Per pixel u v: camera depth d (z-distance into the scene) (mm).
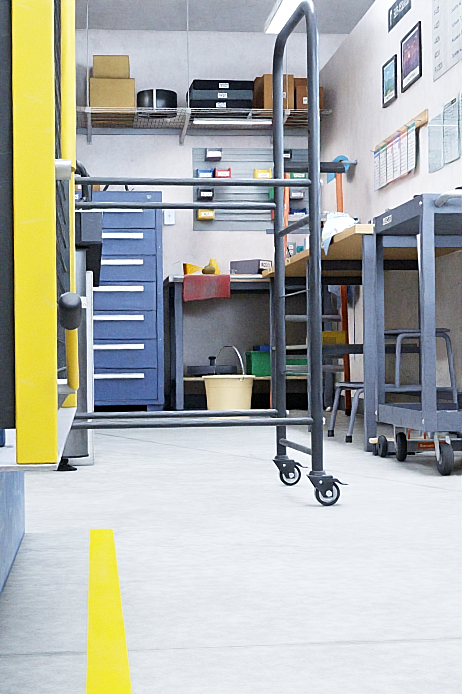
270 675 1435
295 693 1358
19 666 1490
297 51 8918
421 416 3767
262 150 8879
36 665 1494
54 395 1222
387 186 6903
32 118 1222
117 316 7995
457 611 1780
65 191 2595
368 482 3584
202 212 8623
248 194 8864
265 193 8874
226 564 2203
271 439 5463
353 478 3705
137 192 8043
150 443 5296
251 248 8867
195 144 8830
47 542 2489
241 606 1832
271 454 4636
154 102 8215
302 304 8903
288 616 1758
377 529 2621
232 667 1474
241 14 8477
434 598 1876
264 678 1422
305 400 8896
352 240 4965
